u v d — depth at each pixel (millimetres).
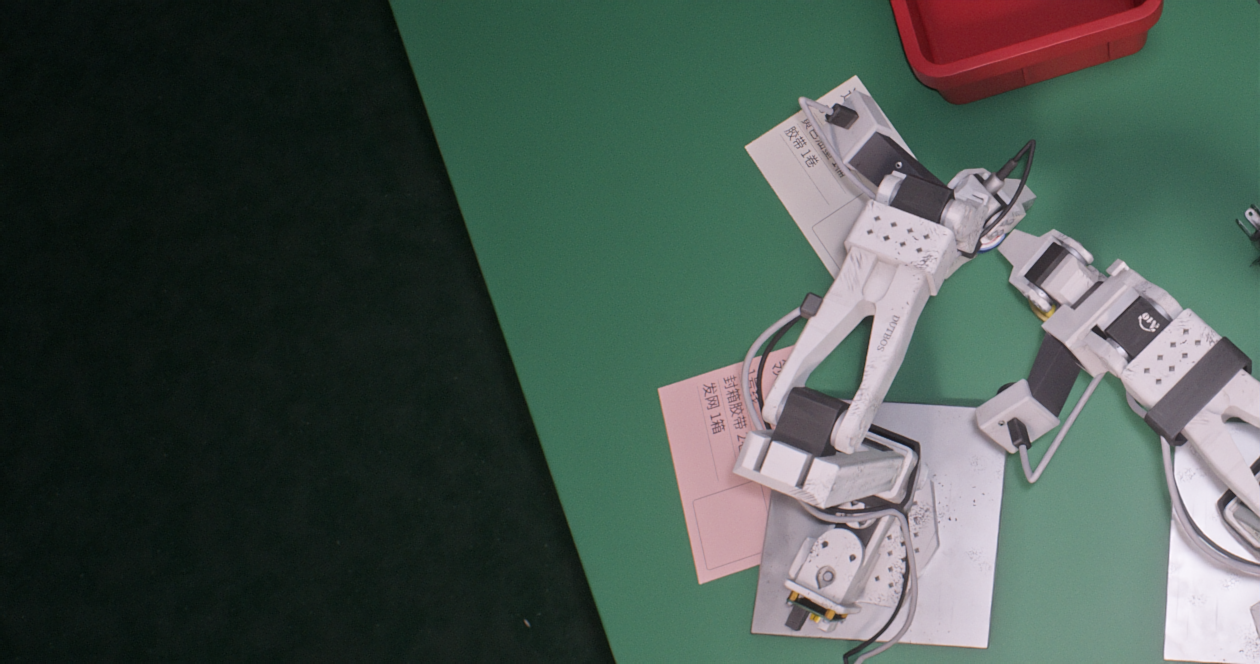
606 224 919
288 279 1837
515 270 908
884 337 634
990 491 850
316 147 1901
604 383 883
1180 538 840
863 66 958
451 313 1822
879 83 954
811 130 941
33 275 1839
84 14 1970
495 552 1718
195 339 1809
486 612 1694
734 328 895
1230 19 971
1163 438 618
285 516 1733
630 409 877
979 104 949
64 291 1831
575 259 911
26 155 1897
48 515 1733
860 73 957
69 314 1821
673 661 826
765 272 908
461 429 1770
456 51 962
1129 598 839
